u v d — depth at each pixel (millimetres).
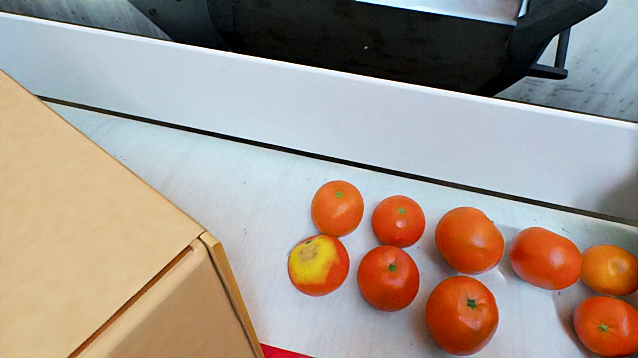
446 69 759
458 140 380
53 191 140
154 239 128
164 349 138
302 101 394
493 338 328
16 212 133
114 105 486
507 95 1493
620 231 406
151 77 426
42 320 111
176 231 130
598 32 1226
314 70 361
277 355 316
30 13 1823
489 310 291
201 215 401
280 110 413
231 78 395
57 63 450
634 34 1203
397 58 749
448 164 411
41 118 164
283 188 426
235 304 176
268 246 380
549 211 428
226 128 463
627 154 341
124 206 136
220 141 486
